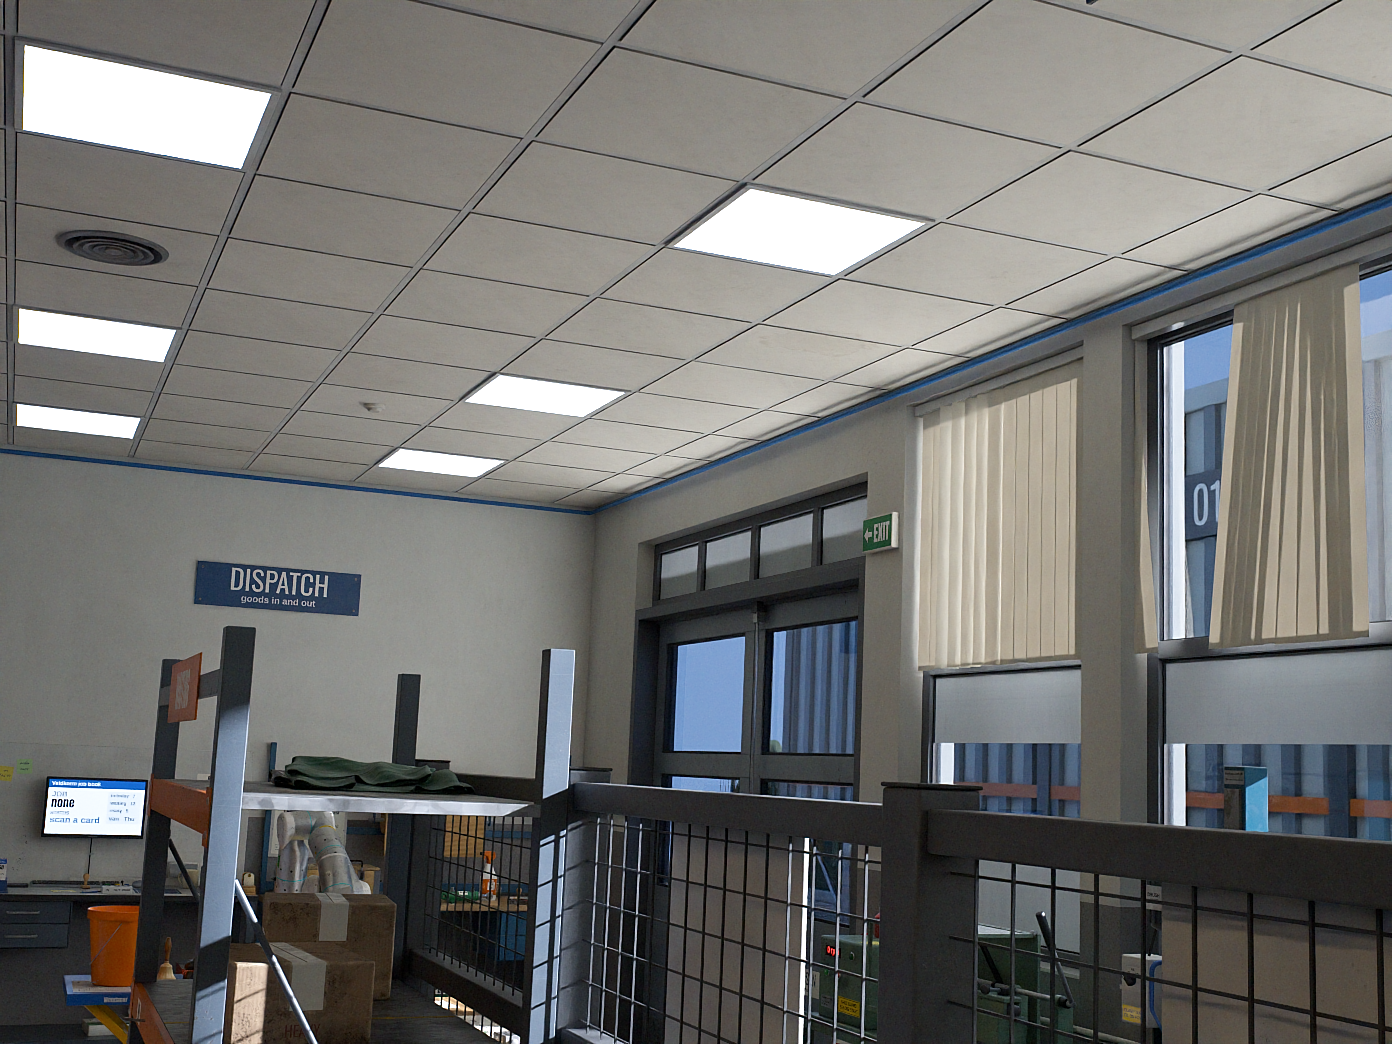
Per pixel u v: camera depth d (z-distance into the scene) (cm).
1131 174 406.5
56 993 822.2
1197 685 480.8
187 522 876.0
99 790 830.1
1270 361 454.3
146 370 664.1
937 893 126.7
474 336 588.9
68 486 853.9
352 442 799.0
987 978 515.2
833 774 687.9
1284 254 446.5
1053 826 111.7
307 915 250.9
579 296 532.9
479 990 237.2
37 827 825.1
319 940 250.9
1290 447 443.7
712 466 793.5
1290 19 322.2
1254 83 351.5
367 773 248.5
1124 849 104.4
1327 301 436.1
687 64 353.7
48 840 826.4
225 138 406.6
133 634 858.0
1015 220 443.5
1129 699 495.1
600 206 446.3
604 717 923.1
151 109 390.1
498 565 943.5
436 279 521.0
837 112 376.8
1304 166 396.8
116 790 833.4
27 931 767.8
